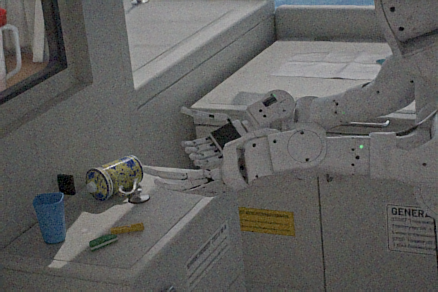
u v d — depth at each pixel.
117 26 2.676
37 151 2.383
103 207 2.427
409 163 1.921
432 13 1.806
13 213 2.313
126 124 2.750
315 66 3.249
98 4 2.584
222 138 2.472
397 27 1.834
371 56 3.295
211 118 2.510
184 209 2.373
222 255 2.512
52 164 2.442
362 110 2.393
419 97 2.072
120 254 2.187
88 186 2.439
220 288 2.515
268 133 1.981
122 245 2.227
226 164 2.017
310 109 2.482
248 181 1.989
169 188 2.093
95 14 2.574
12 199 2.307
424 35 1.873
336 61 3.280
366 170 1.958
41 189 2.407
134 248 2.208
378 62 3.214
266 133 1.980
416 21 1.820
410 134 1.976
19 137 2.316
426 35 1.867
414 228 2.859
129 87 2.752
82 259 2.182
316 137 1.948
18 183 2.323
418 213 2.838
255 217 3.060
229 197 2.529
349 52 3.361
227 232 2.531
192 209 2.372
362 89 2.387
